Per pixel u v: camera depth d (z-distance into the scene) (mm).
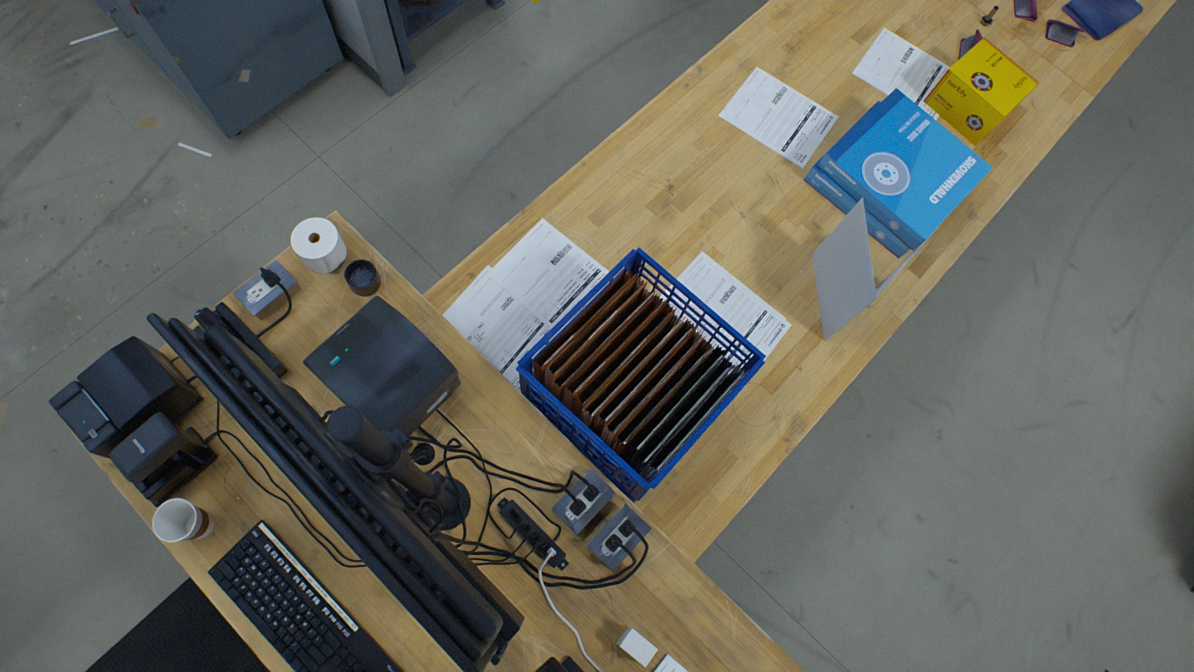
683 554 1492
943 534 2506
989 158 2062
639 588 1464
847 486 2535
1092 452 2645
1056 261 2897
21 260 2569
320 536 1449
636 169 1959
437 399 1484
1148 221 2996
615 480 1641
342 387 1370
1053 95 2156
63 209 2645
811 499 2511
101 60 2862
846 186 1890
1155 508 2594
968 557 2486
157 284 2580
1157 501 2603
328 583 1422
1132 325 2830
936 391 2675
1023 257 2890
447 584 806
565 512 1456
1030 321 2800
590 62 3033
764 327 1837
